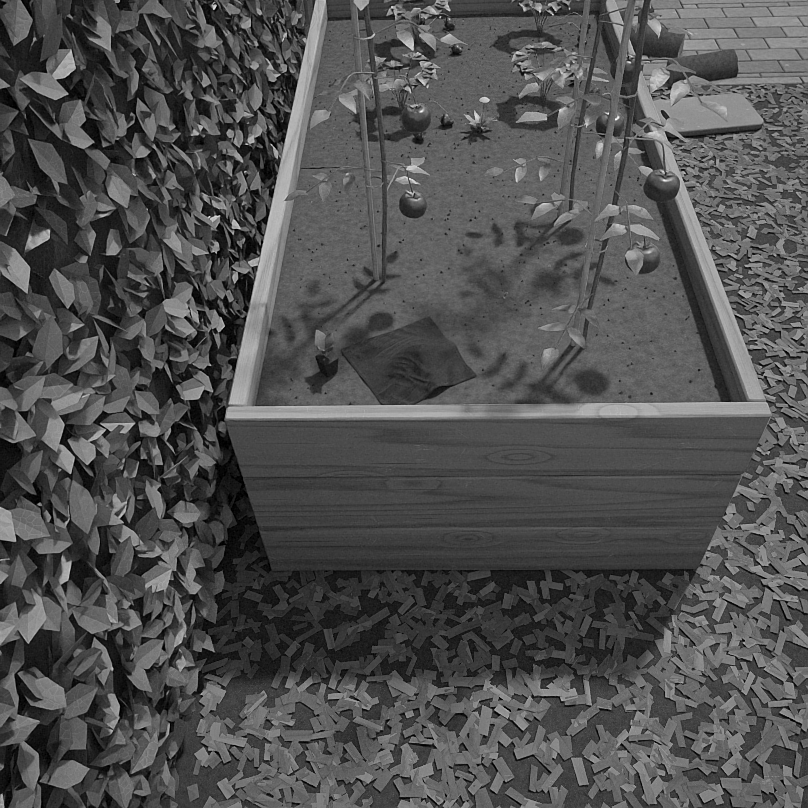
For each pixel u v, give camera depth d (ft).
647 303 5.697
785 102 10.669
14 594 3.057
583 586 6.029
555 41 8.472
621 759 5.205
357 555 5.985
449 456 5.058
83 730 3.478
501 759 5.223
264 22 7.654
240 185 6.414
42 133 3.394
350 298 5.818
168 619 4.746
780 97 10.800
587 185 6.688
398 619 5.898
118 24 3.931
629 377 5.228
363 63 8.254
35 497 3.354
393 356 5.330
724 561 6.141
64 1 3.479
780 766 5.160
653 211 6.426
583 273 4.964
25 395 3.126
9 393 3.026
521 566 6.078
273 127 8.160
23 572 3.096
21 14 3.062
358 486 5.316
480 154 7.057
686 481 5.230
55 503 3.351
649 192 4.377
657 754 5.220
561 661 5.662
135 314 4.146
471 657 5.692
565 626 5.823
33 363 3.186
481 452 5.024
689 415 4.745
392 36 8.652
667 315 5.614
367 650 5.759
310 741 5.346
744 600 5.923
